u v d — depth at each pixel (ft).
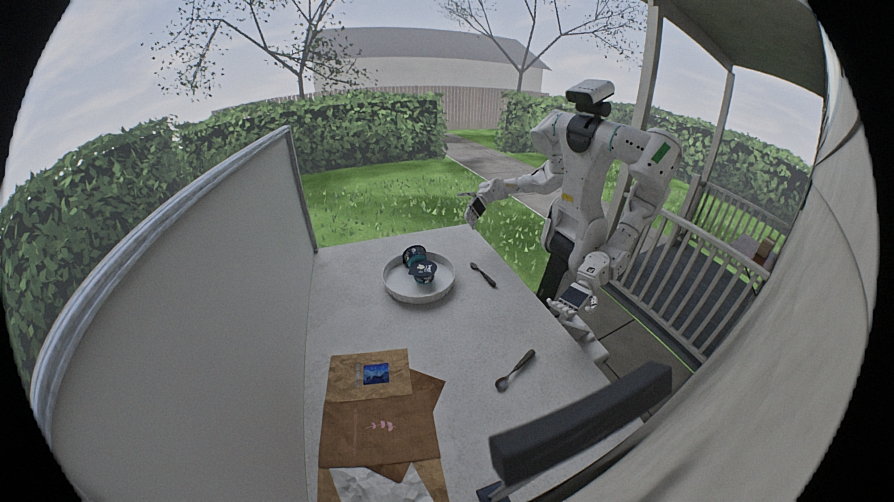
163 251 0.770
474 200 3.778
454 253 4.038
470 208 3.741
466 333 2.736
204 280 1.045
